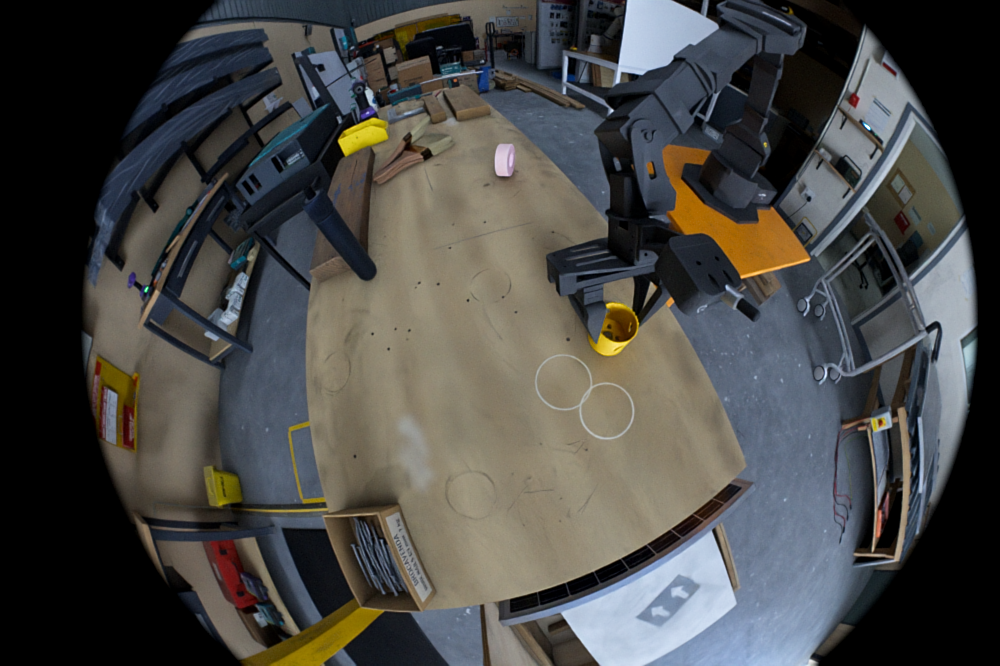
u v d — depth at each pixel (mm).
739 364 1049
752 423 906
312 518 697
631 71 1703
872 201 1185
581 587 336
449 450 260
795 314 1179
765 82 149
